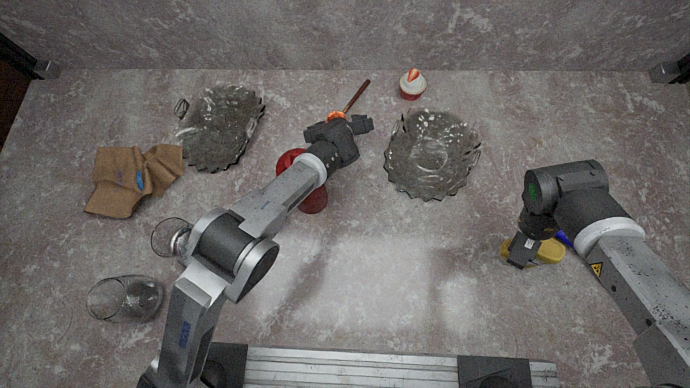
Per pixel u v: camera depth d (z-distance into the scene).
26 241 0.744
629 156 0.745
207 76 0.873
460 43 0.755
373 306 0.664
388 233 0.712
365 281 0.681
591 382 0.604
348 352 0.602
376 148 0.781
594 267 0.308
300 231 0.722
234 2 0.675
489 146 0.769
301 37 0.759
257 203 0.402
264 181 0.766
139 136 0.821
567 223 0.340
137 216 0.751
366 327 0.652
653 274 0.270
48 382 0.645
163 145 0.780
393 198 0.738
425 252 0.695
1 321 0.688
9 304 0.699
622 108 0.786
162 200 0.762
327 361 0.605
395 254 0.697
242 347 0.608
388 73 0.850
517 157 0.757
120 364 0.650
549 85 0.816
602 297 0.650
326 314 0.663
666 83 0.803
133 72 0.889
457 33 0.728
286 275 0.692
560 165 0.382
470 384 0.568
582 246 0.319
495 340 0.634
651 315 0.247
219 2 0.677
